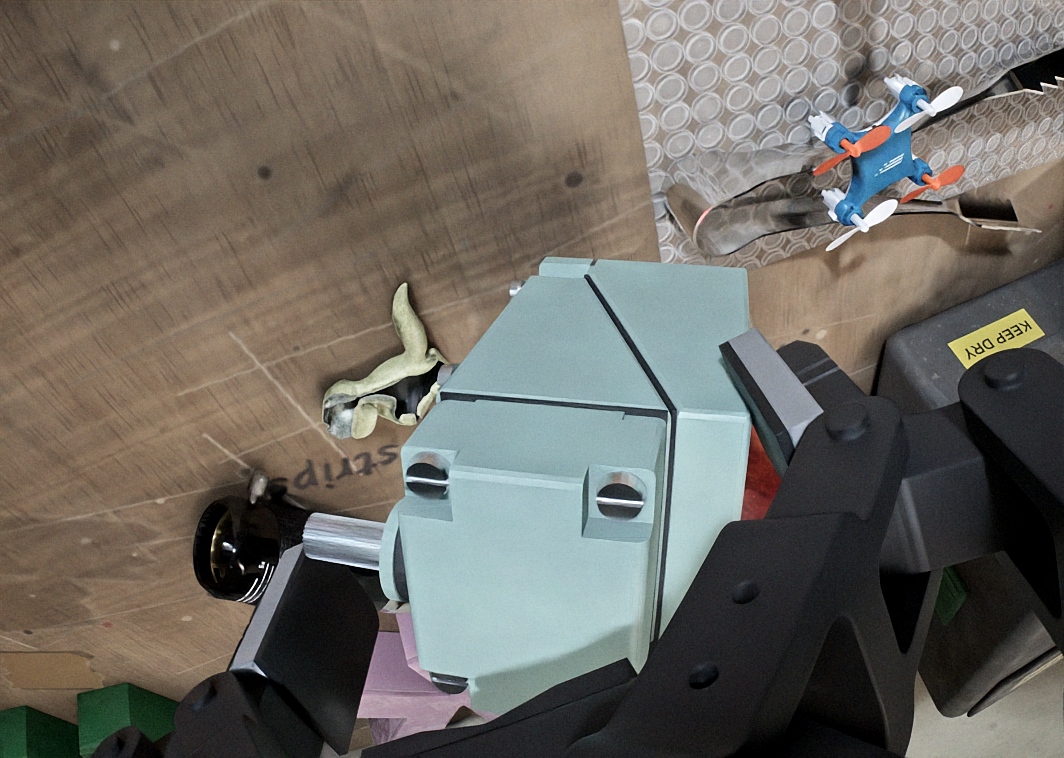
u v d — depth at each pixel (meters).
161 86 0.182
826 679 0.071
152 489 0.290
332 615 0.132
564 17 0.202
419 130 0.216
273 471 0.302
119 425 0.261
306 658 0.118
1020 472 0.065
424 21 0.192
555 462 0.108
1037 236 0.334
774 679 0.053
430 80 0.206
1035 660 0.334
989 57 0.245
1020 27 0.237
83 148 0.186
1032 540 0.077
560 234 0.258
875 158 0.227
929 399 0.315
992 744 0.458
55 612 0.332
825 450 0.083
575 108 0.225
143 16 0.167
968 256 0.329
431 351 0.268
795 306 0.318
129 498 0.290
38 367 0.232
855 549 0.066
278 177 0.214
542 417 0.120
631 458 0.108
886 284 0.326
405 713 0.416
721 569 0.067
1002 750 0.453
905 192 0.287
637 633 0.112
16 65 0.162
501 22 0.198
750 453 0.294
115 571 0.321
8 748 0.374
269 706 0.106
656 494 0.110
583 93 0.222
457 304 0.268
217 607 0.362
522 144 0.229
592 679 0.074
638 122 0.234
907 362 0.328
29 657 0.355
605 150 0.238
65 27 0.161
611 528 0.108
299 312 0.251
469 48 0.202
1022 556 0.077
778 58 0.228
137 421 0.263
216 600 0.357
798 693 0.056
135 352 0.241
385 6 0.186
